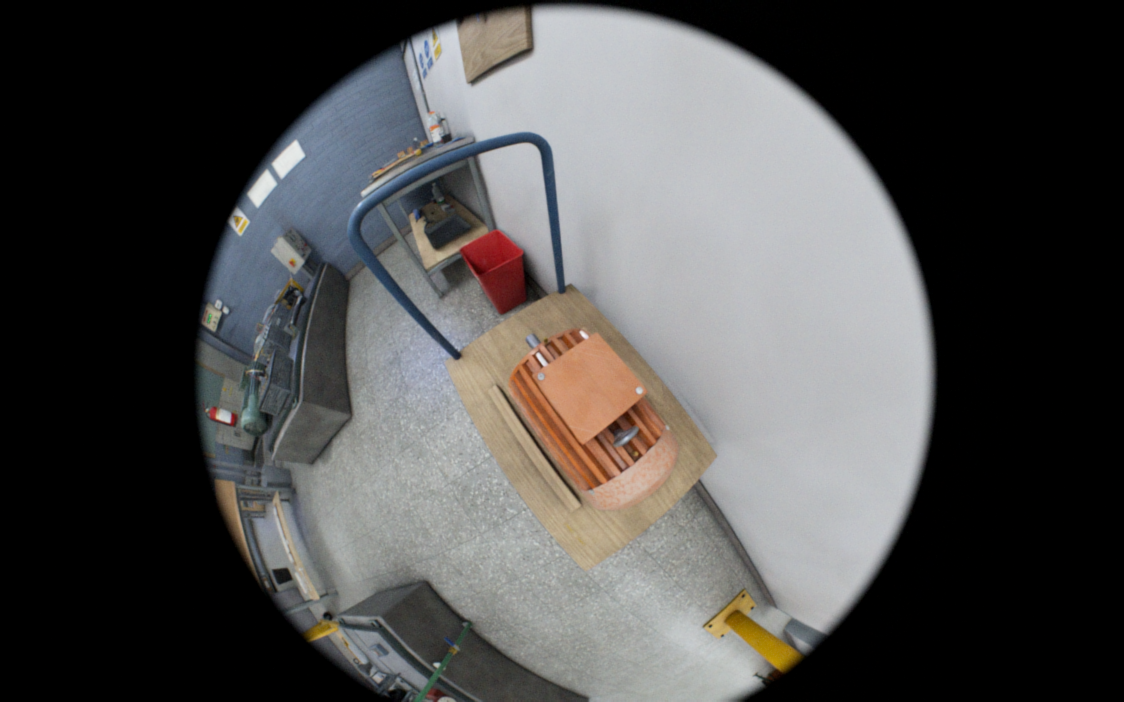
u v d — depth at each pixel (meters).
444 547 0.717
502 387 0.553
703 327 0.379
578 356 0.286
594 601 0.625
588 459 0.303
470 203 1.158
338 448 0.850
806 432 0.216
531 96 0.196
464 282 1.260
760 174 0.099
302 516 0.550
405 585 0.574
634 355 0.582
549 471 0.460
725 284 0.274
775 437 0.303
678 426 0.511
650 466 0.282
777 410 0.280
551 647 0.478
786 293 0.177
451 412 0.965
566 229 0.563
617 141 0.219
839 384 0.130
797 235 0.112
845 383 0.118
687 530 0.746
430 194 1.430
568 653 0.453
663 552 0.714
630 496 0.276
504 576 0.680
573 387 0.272
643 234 0.358
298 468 0.722
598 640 0.500
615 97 0.130
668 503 0.442
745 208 0.156
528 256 0.960
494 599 0.618
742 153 0.095
